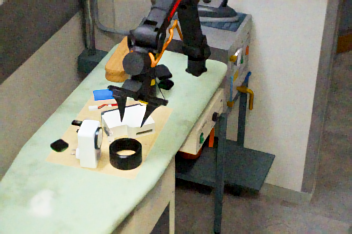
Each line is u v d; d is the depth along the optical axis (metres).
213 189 3.436
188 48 2.455
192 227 3.240
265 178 3.355
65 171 2.144
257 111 3.169
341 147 3.686
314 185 3.395
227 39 2.739
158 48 2.064
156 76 2.372
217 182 3.041
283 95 3.076
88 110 2.380
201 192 3.419
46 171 2.144
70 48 2.873
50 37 2.701
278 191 3.361
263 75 3.059
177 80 2.522
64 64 2.856
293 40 2.920
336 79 4.169
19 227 1.965
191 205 3.350
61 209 2.019
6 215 2.001
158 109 2.385
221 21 2.821
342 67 4.268
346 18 4.413
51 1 2.650
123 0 3.111
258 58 3.023
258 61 3.031
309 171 3.240
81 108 2.391
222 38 2.745
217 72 2.563
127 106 2.334
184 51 2.477
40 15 2.600
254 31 2.962
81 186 2.092
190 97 2.442
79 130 2.092
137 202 2.062
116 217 1.999
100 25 2.990
